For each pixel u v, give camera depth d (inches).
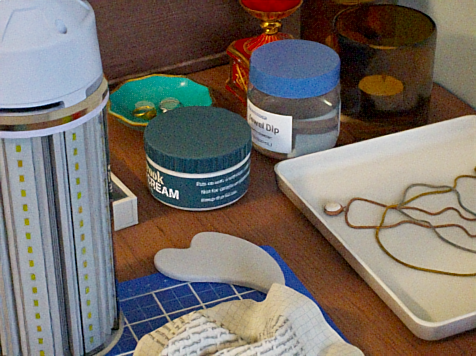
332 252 31.82
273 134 35.39
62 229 25.78
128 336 28.61
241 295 29.98
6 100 23.79
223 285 30.35
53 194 25.83
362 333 28.88
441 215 33.06
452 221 32.80
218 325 27.18
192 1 39.87
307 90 34.60
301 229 32.77
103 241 27.09
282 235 32.52
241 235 32.53
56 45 23.57
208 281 30.41
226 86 39.90
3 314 27.12
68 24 23.84
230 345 27.08
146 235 32.55
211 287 30.28
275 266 30.67
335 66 35.02
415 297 29.85
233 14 40.97
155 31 39.68
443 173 34.99
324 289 30.41
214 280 30.38
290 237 32.44
